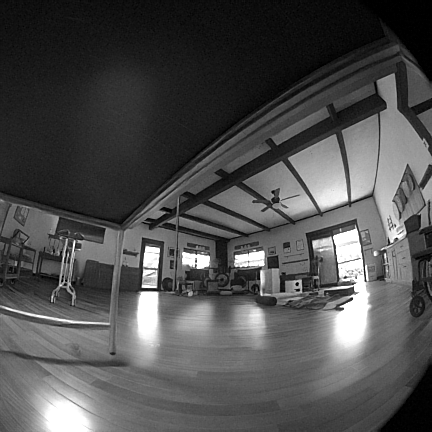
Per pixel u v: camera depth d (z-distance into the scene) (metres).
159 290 6.052
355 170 2.283
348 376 0.244
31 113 0.240
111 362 0.662
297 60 0.141
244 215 5.344
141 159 0.455
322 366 0.426
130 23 0.117
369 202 2.963
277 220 5.586
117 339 1.025
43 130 0.303
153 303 3.079
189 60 0.189
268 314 1.926
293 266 5.148
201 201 4.022
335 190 3.201
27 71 0.137
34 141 0.330
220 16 0.105
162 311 2.353
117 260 0.969
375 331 0.429
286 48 0.128
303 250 4.954
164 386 0.511
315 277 3.683
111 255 5.406
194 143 0.389
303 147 1.953
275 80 0.196
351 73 0.094
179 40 0.153
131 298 3.454
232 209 4.959
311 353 0.605
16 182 0.522
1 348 0.330
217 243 8.526
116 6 0.082
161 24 0.124
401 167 0.854
